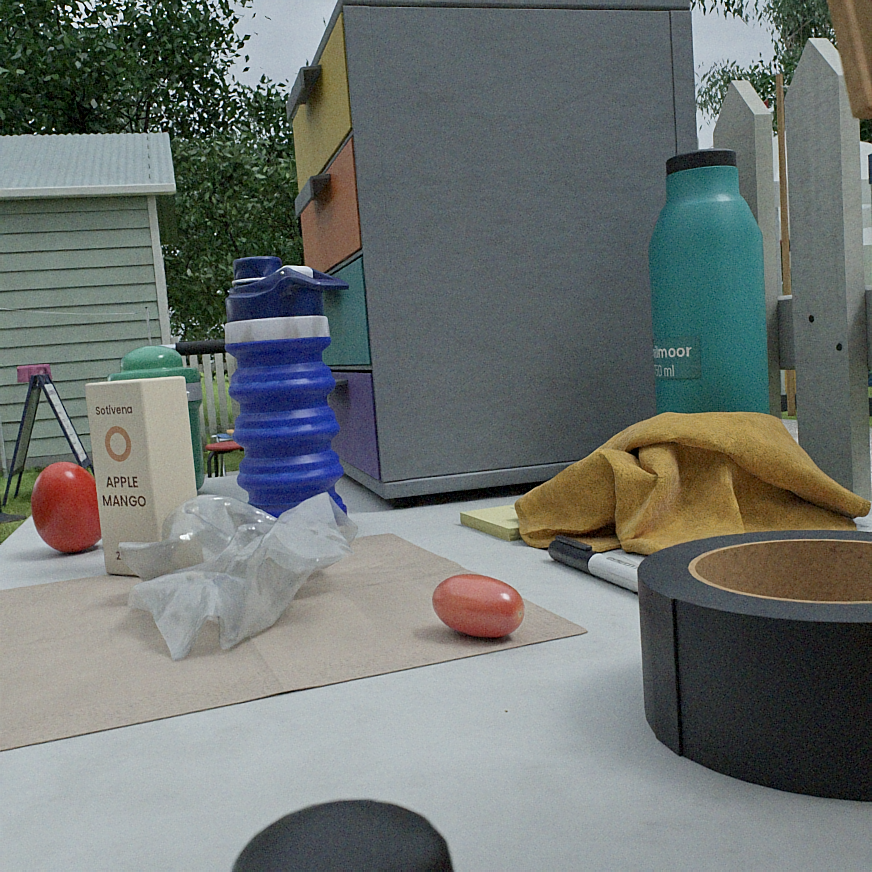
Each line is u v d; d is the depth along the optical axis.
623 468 0.530
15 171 8.412
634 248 0.755
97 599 0.507
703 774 0.257
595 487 0.544
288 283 0.610
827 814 0.231
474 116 0.713
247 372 0.623
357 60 0.687
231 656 0.389
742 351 0.655
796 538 0.325
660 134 0.753
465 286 0.722
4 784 0.285
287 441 0.618
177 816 0.256
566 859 0.220
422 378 0.719
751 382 0.659
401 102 0.699
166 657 0.396
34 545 0.692
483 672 0.350
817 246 0.772
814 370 0.791
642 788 0.252
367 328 0.712
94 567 0.596
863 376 0.754
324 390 0.633
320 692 0.343
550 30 0.723
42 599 0.517
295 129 0.977
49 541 0.636
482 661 0.363
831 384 0.772
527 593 0.456
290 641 0.404
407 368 0.716
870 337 0.748
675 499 0.544
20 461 6.411
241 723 0.319
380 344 0.708
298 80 0.797
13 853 0.243
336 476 0.641
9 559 0.645
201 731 0.315
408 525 0.658
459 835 0.235
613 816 0.238
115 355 8.270
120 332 8.268
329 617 0.437
